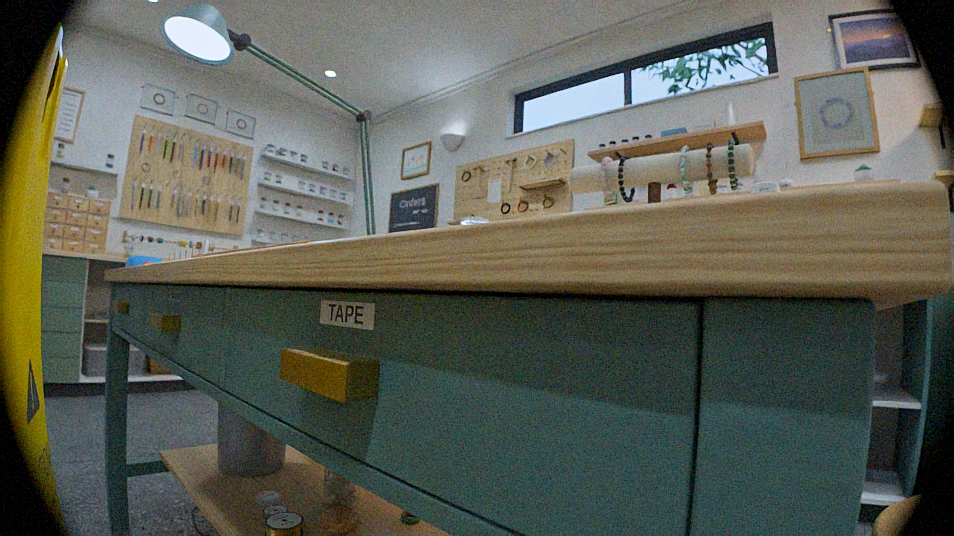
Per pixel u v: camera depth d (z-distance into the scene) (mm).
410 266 230
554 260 173
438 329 245
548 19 2668
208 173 3363
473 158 3409
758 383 139
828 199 114
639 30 2583
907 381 1469
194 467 1116
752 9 2146
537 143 3019
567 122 2856
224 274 414
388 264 242
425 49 3085
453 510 226
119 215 2867
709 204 137
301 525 856
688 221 140
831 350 126
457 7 2601
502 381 213
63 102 2534
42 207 298
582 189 660
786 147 2017
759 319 141
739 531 136
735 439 141
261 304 404
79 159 2662
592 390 182
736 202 131
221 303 479
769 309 139
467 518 219
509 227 189
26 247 257
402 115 4070
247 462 1102
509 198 3094
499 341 216
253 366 405
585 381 184
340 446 298
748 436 139
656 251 147
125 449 1091
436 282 216
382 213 4127
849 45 1818
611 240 158
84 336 2693
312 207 4125
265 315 396
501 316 217
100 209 2647
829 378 125
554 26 2736
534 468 196
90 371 2617
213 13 644
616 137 2634
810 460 126
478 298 228
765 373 138
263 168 3750
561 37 2850
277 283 335
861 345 120
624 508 168
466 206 3365
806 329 131
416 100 3873
